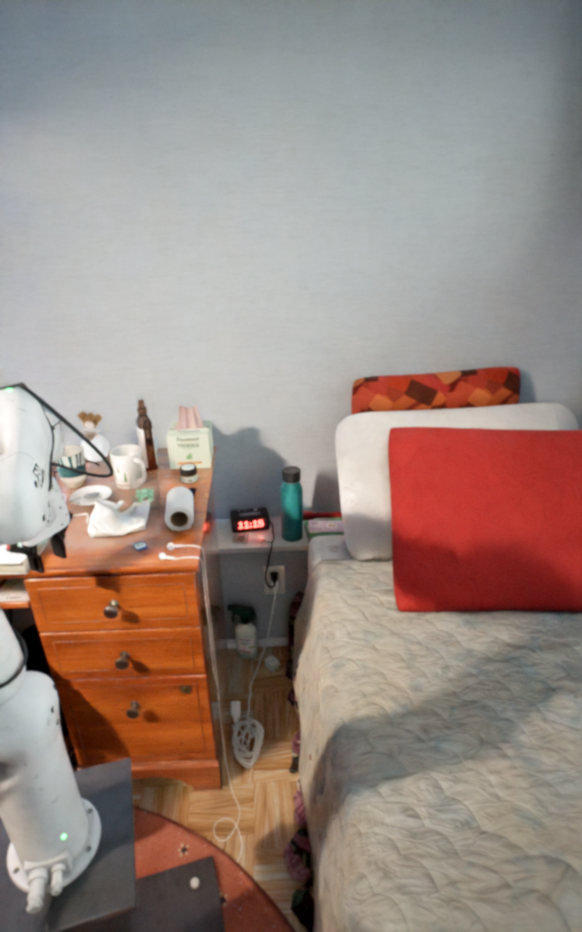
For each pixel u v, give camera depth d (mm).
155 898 1170
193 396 1660
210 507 1466
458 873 743
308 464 1775
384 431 1498
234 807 1367
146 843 1288
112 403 1664
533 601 1224
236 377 1636
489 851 779
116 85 1300
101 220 1432
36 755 614
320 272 1506
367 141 1366
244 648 1806
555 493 1289
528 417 1492
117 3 1232
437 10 1252
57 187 1395
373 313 1560
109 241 1456
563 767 903
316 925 933
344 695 1068
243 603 1819
